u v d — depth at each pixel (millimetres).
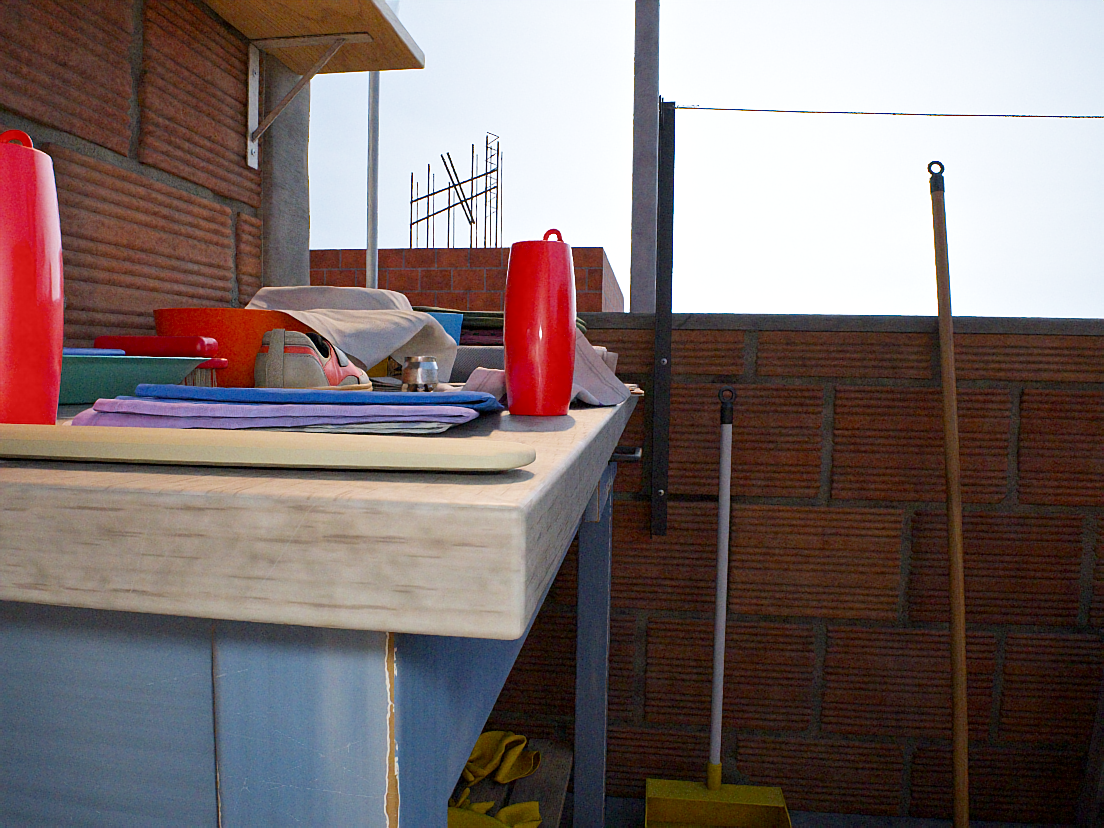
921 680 1373
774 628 1405
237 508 165
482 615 159
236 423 302
